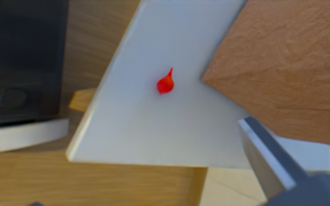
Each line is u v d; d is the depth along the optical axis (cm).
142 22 20.3
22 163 59.5
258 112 25.8
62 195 64.0
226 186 79.4
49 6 55.1
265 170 7.7
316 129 22.4
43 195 61.3
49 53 53.6
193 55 23.6
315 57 14.1
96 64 75.1
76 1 73.9
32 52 51.5
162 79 19.8
